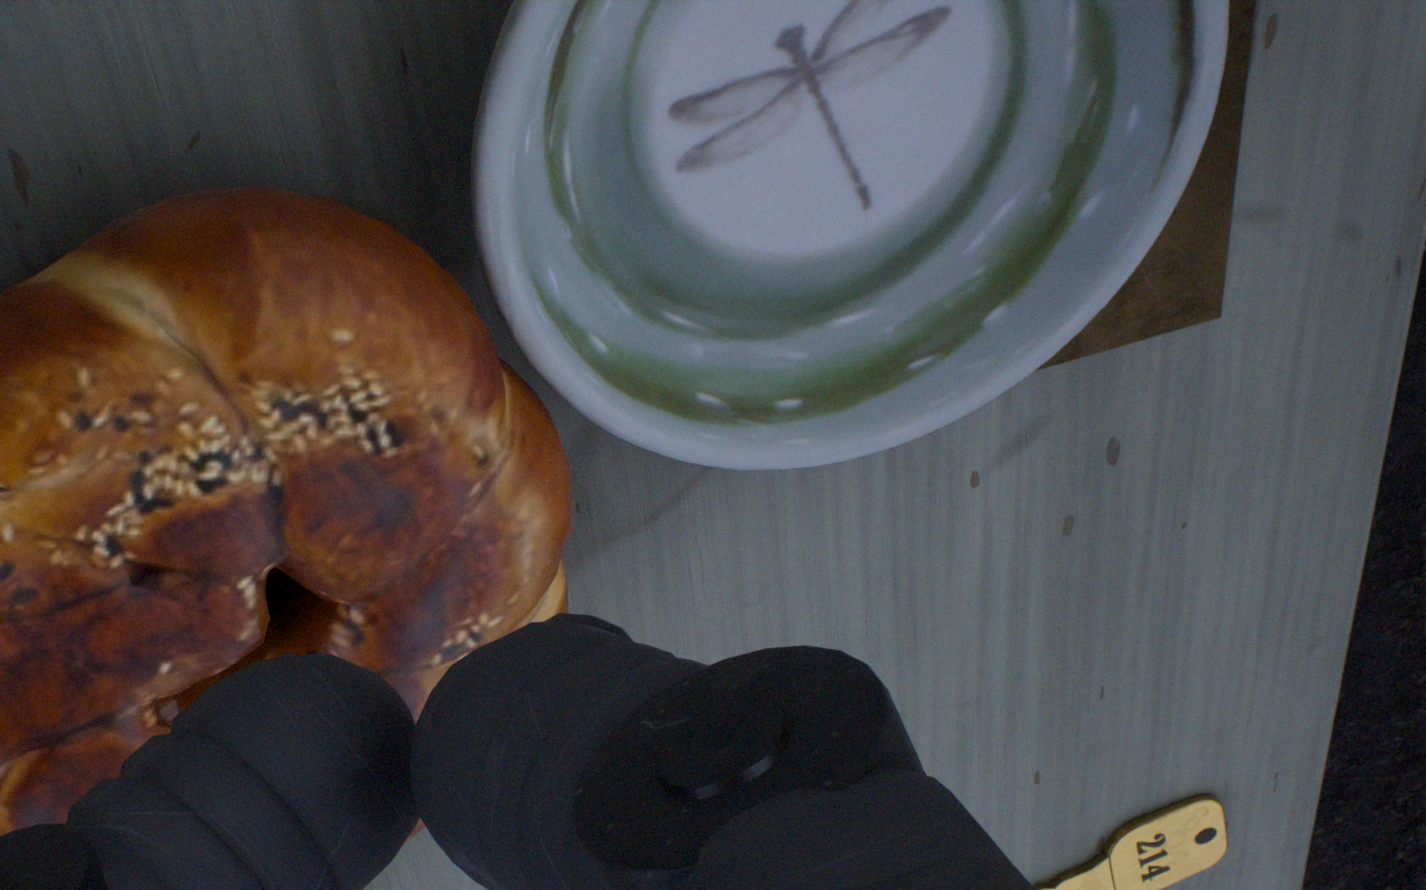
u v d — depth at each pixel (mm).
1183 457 316
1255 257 293
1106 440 310
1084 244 260
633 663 105
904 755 89
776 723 90
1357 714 1633
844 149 253
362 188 250
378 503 242
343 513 241
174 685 252
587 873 96
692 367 263
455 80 243
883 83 248
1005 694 344
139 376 219
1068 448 309
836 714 90
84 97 233
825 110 249
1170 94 245
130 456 225
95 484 225
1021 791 363
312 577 249
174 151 240
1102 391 303
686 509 298
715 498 298
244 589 243
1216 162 279
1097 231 258
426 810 111
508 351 272
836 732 88
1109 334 295
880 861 80
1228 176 281
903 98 250
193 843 114
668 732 95
